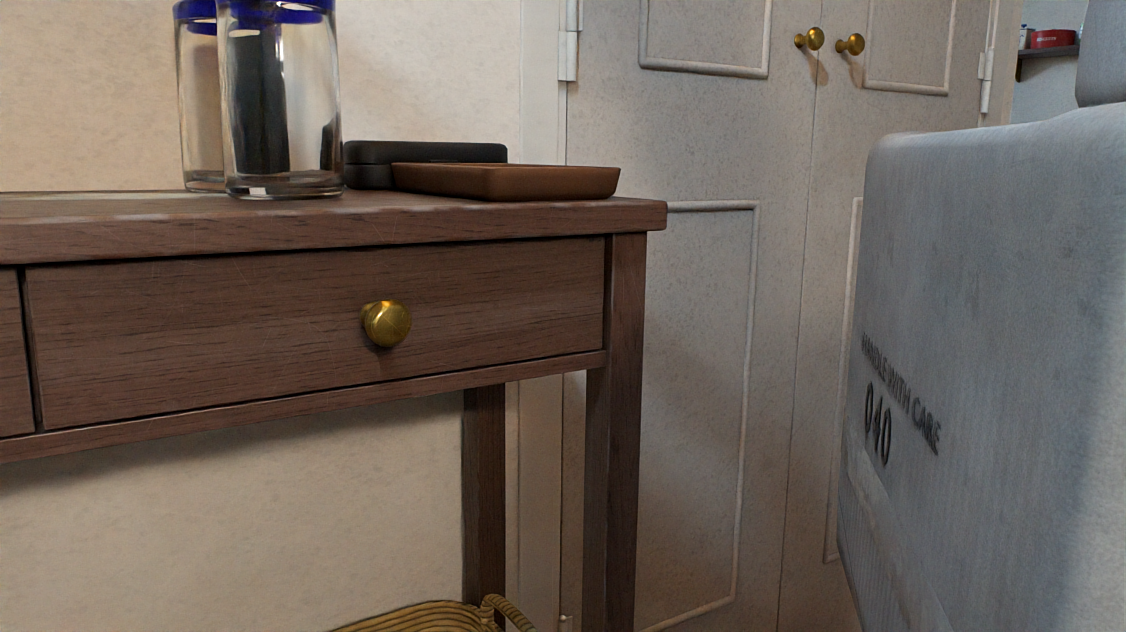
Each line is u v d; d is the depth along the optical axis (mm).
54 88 678
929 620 315
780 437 1288
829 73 1207
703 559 1236
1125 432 195
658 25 1017
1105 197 195
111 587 770
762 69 1126
